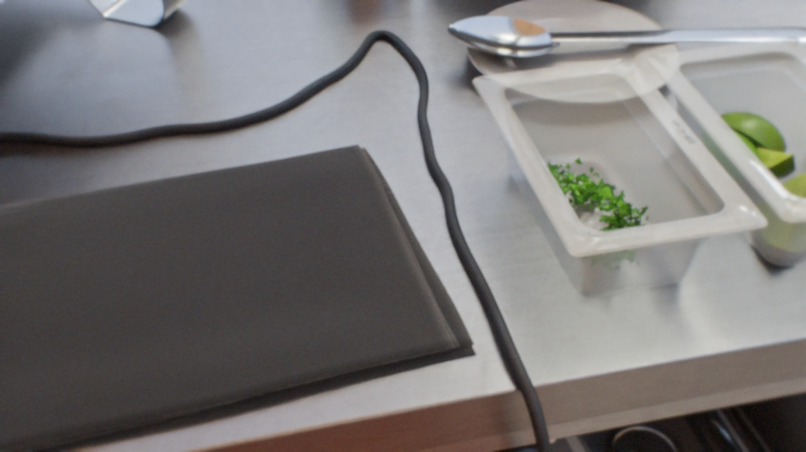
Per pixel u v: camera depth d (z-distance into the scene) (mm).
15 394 468
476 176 619
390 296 522
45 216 573
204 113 670
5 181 607
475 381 487
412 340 498
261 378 476
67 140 632
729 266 557
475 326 516
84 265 541
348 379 485
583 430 556
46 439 448
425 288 527
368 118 668
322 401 475
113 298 521
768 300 536
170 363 484
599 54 729
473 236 573
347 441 477
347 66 710
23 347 493
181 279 533
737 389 535
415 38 756
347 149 630
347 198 587
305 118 667
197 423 464
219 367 481
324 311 515
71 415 458
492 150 641
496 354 501
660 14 791
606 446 878
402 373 490
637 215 564
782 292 541
